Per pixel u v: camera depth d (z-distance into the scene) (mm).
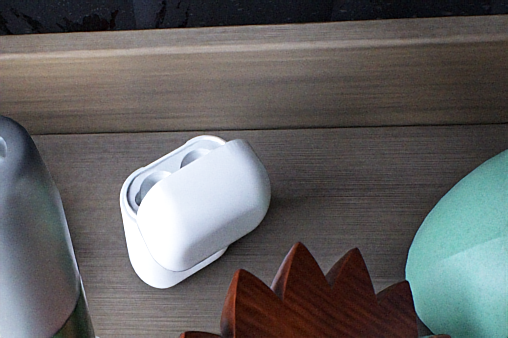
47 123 295
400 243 251
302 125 284
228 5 328
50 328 128
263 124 285
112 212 273
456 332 204
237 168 204
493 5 324
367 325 171
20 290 117
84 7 340
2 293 117
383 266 247
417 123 278
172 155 235
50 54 270
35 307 121
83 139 294
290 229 259
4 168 107
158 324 245
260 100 277
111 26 350
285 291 160
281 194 268
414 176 265
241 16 333
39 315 123
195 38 264
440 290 203
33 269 115
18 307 120
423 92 267
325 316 165
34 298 120
